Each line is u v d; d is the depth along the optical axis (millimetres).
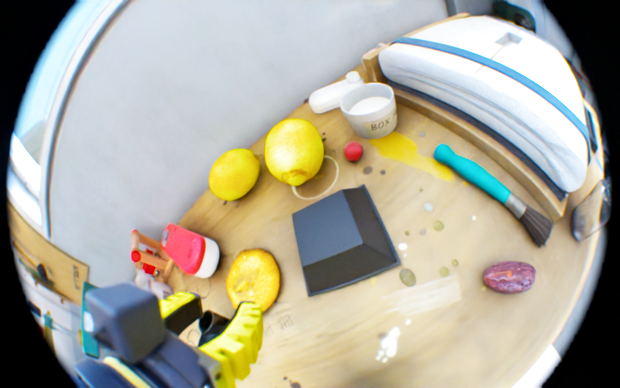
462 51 112
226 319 182
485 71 90
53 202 135
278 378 130
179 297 106
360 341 124
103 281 360
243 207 288
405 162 187
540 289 51
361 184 204
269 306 183
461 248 121
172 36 168
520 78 64
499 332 62
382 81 241
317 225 155
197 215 361
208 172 371
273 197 264
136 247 267
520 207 87
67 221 188
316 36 275
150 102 221
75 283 252
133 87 184
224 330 79
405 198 171
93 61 94
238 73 271
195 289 255
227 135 340
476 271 104
